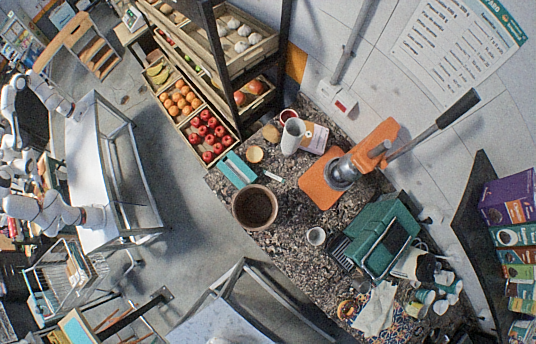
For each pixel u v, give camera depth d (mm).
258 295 1432
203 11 359
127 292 1389
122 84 2119
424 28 267
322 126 842
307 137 827
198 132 1302
